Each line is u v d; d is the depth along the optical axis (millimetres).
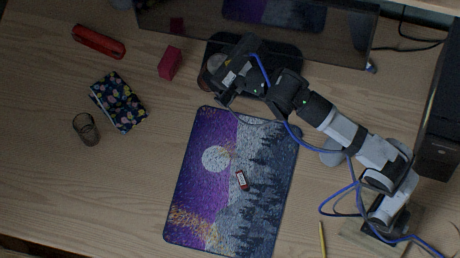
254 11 2239
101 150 2513
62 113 2546
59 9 2633
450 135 2194
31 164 2508
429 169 2392
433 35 2578
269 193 2464
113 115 2511
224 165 2489
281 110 1992
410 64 2556
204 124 2522
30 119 2544
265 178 2476
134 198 2474
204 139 2511
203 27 2384
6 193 2487
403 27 2587
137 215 2461
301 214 2449
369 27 2188
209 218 2450
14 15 2632
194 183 2478
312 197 2461
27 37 2612
